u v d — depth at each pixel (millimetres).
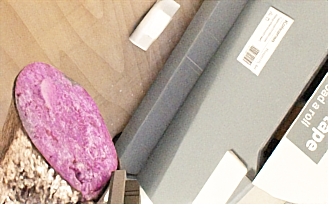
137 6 444
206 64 477
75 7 413
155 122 478
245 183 405
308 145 373
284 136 391
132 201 208
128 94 487
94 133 249
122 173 227
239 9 466
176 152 473
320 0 411
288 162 381
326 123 368
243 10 470
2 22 387
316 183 359
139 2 444
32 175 206
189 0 472
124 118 499
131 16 446
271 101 413
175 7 450
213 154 439
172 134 485
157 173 482
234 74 452
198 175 444
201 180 439
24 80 230
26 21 397
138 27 448
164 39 478
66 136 226
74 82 268
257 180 396
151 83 495
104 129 260
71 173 211
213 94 463
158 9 442
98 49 444
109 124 492
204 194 431
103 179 229
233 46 464
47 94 236
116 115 491
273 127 403
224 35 472
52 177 203
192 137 464
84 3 416
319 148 366
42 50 416
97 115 263
